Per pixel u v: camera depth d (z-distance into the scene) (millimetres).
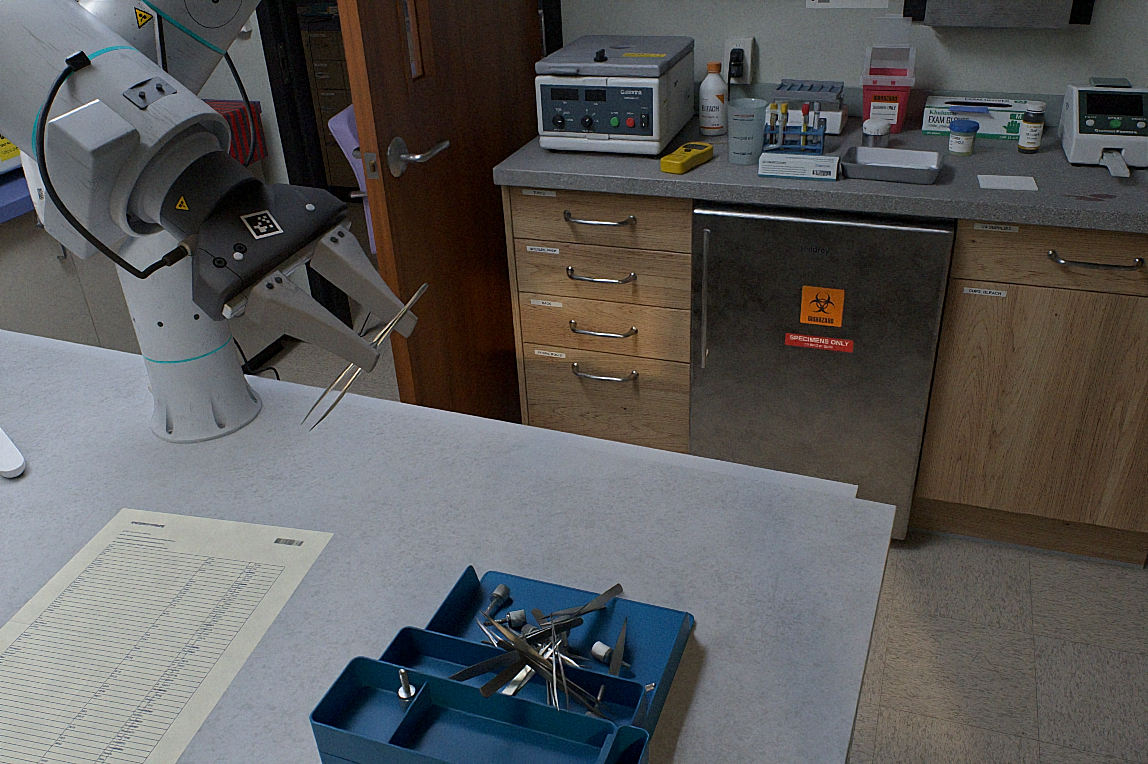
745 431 2339
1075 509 2179
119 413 1431
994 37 2284
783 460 2341
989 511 2331
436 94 2150
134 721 913
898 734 1889
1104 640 2074
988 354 2074
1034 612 2159
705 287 2140
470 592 1034
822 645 959
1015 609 2171
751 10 2447
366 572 1090
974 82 2348
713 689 917
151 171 583
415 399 2253
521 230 2329
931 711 1934
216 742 888
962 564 2313
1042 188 1937
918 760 1834
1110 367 1995
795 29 2433
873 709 1947
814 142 2221
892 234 1980
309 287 3412
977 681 1995
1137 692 1945
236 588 1075
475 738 779
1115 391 2016
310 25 4392
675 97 2277
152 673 967
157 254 1231
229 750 879
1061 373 2038
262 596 1062
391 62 1957
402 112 2024
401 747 734
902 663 2050
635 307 2323
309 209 627
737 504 1166
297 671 962
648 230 2212
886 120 2203
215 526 1177
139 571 1108
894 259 2005
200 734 897
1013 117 2212
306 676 956
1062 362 2026
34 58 571
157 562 1121
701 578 1054
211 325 1312
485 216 2475
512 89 2526
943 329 2082
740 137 2122
